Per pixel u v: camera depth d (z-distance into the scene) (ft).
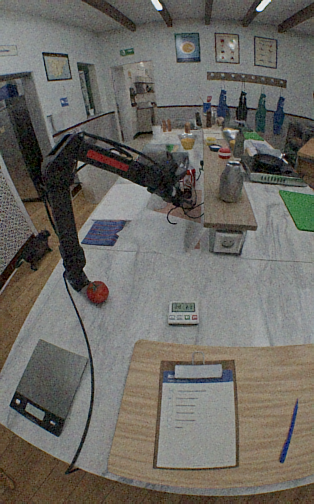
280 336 1.413
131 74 14.854
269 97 9.635
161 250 2.278
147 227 2.604
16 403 1.037
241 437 0.848
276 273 1.893
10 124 6.747
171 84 10.373
